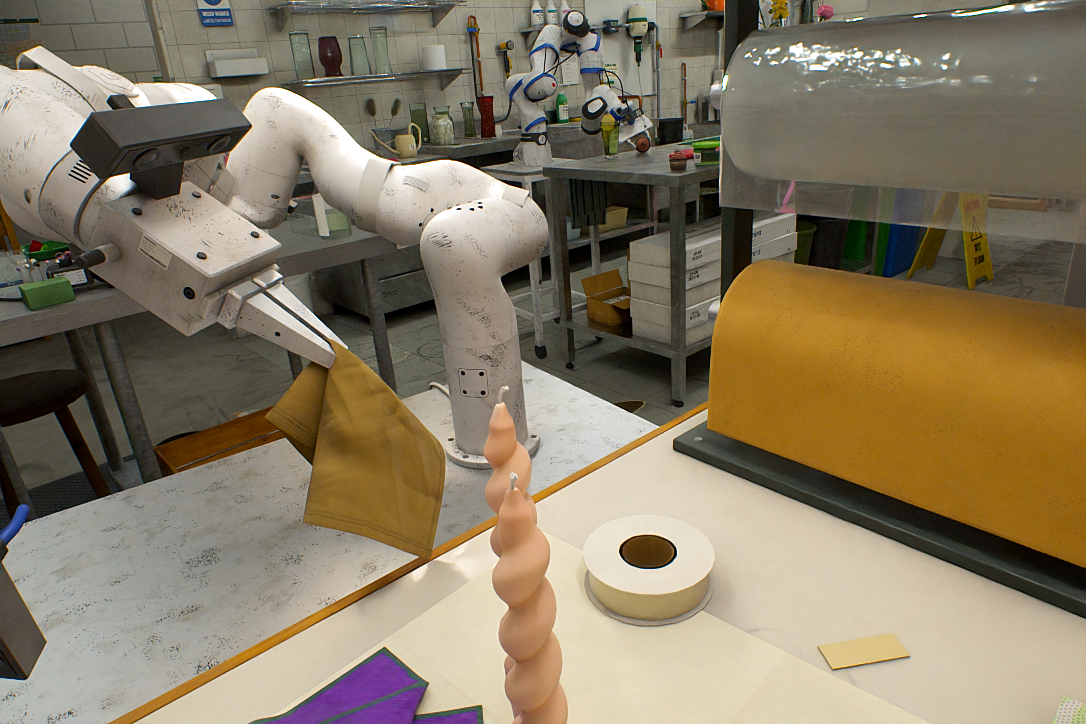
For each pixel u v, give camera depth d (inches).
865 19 19.54
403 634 18.74
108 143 15.61
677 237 97.59
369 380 19.50
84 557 30.15
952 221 169.95
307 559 28.99
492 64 180.51
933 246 158.84
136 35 268.53
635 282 109.06
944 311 19.76
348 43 154.88
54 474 102.03
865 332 20.74
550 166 112.17
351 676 17.37
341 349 19.20
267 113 33.44
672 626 18.31
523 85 119.98
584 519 23.06
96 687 23.23
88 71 20.84
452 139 159.55
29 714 22.31
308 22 148.19
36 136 17.70
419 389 121.28
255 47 142.53
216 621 25.87
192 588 27.74
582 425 38.29
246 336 155.30
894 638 17.29
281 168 34.42
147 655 24.47
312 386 19.33
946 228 158.34
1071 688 15.57
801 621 18.16
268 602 26.67
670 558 19.99
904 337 19.96
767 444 23.73
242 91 142.94
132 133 16.03
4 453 49.42
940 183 18.90
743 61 21.23
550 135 166.04
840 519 22.03
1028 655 16.53
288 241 66.52
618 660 17.38
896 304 20.67
